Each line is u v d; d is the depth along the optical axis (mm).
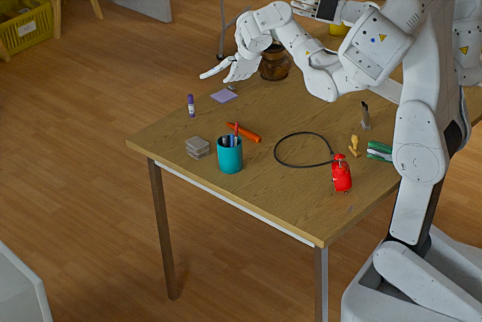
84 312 3244
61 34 5253
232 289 3298
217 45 5004
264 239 3532
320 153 2720
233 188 2594
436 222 3555
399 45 2016
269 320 3151
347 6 2610
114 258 3491
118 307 3255
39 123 4402
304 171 2644
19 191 3918
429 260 2737
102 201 3816
